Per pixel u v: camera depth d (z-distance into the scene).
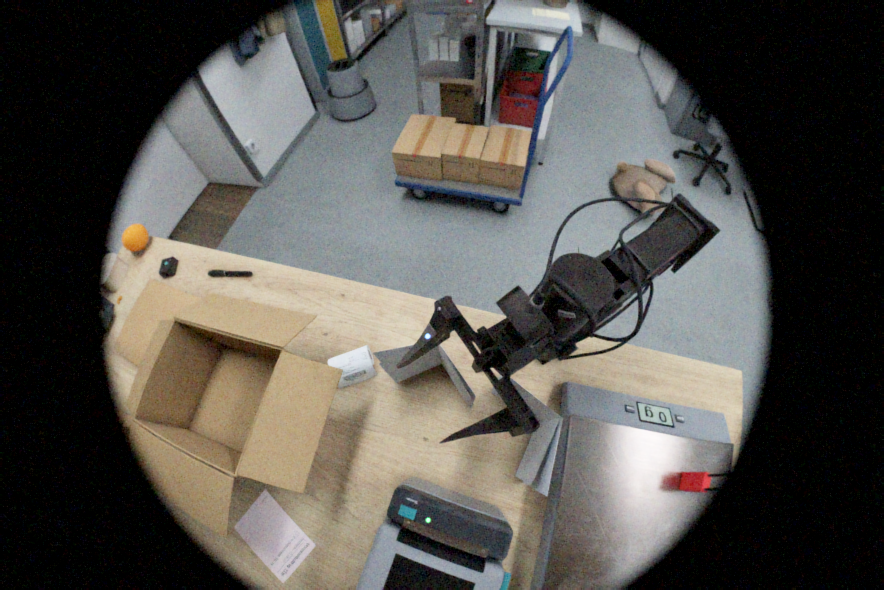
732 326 1.458
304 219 1.985
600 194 1.915
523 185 1.605
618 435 0.449
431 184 1.779
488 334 0.307
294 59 2.039
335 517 0.478
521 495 0.476
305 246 1.882
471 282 1.687
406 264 1.769
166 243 0.788
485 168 1.650
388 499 0.487
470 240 1.814
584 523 0.400
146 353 0.506
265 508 0.486
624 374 0.549
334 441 0.534
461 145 1.644
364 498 0.489
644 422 0.468
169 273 0.719
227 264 0.731
